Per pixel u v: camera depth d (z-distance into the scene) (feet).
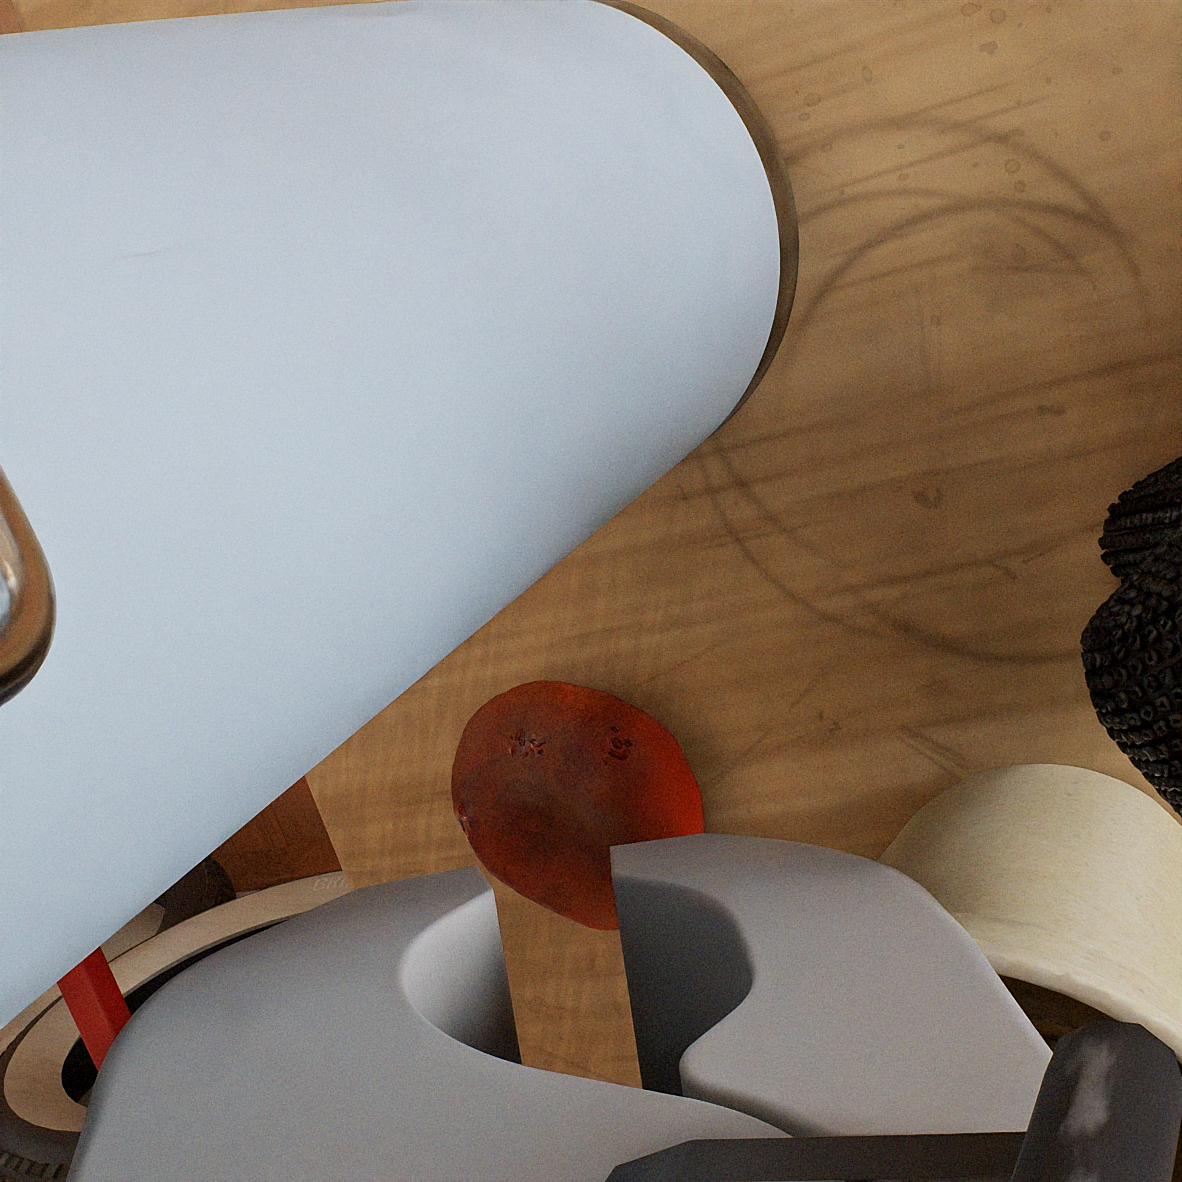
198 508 0.376
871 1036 0.348
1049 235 0.804
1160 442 0.816
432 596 0.503
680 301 0.667
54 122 0.396
